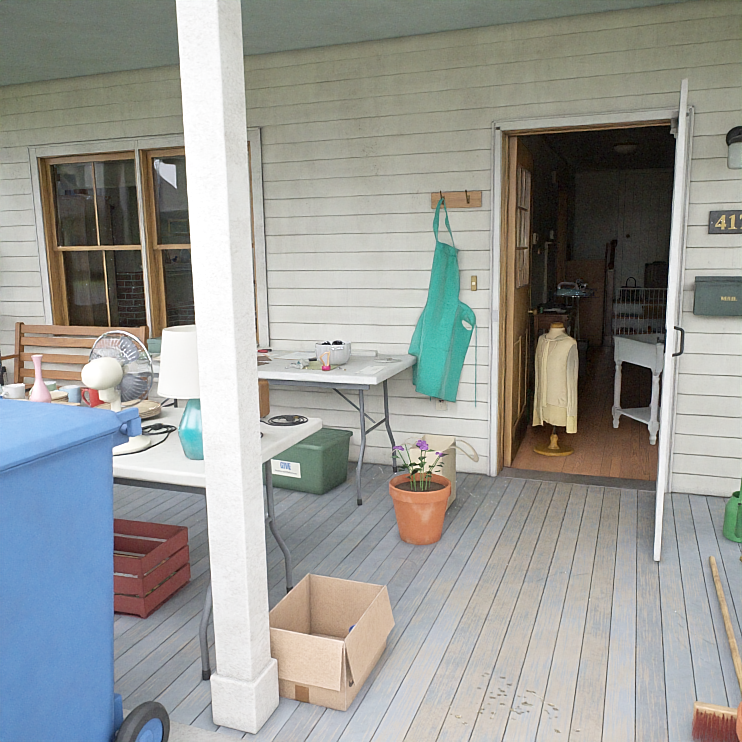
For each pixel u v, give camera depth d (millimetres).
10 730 1546
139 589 2721
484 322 4236
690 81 3649
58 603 1638
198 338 1929
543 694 2246
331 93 4321
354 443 4676
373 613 2351
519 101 3954
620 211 10299
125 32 3946
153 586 2783
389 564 3180
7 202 5340
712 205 3711
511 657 2450
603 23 3742
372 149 4292
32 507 1538
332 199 4436
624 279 10444
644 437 5173
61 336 5378
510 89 3959
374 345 4507
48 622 1615
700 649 2479
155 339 4625
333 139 4367
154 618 2748
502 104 3988
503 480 4284
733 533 3351
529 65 3904
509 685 2295
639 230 10260
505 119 3996
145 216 4936
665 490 4017
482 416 4341
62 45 4176
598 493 4035
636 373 7688
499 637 2576
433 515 3339
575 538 3427
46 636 1614
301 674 2178
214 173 1825
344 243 4459
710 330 3817
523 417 5108
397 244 4340
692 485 3985
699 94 3645
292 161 4486
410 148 4211
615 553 3255
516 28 3894
